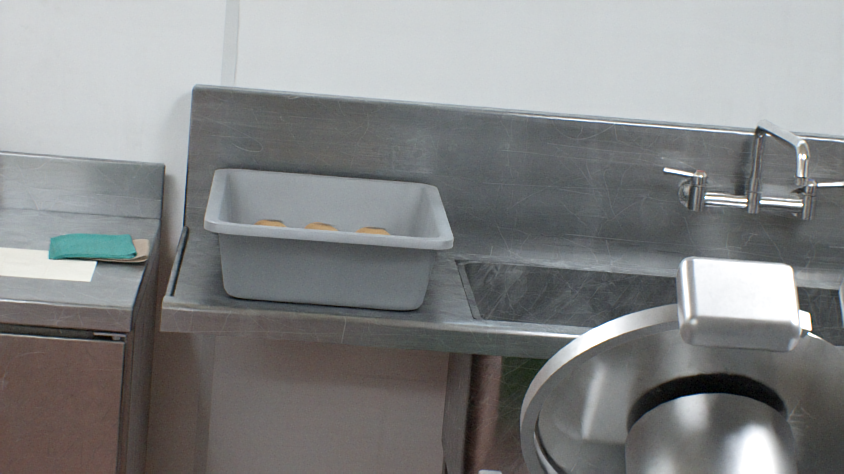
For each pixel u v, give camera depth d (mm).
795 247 4251
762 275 1946
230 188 4104
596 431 2089
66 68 4201
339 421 4351
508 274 4160
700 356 2006
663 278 4175
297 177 4128
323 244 3661
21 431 3566
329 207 4134
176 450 4347
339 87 4231
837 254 4257
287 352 4321
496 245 4224
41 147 4226
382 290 3691
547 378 2024
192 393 4328
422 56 4228
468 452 3737
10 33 4184
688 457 1983
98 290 3619
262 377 4328
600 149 4199
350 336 3601
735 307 1921
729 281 1938
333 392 4340
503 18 4221
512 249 4226
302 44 4213
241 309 3588
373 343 3605
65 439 3571
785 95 4273
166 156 4240
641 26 4236
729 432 1993
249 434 4348
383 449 4366
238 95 4149
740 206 4165
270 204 4127
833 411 2062
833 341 4213
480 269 4155
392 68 4229
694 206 4156
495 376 3694
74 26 4187
